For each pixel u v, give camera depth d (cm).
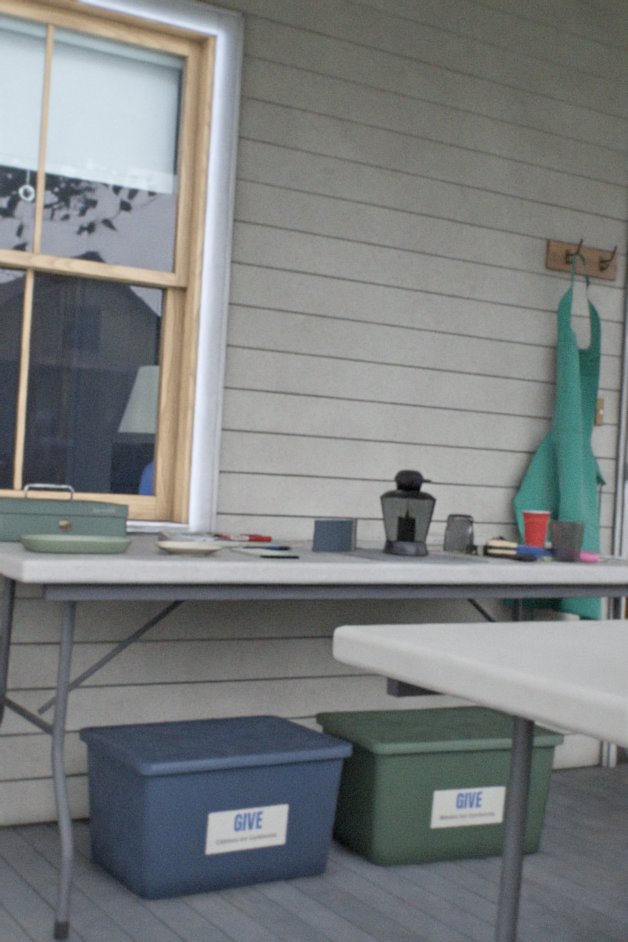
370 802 288.0
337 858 290.9
